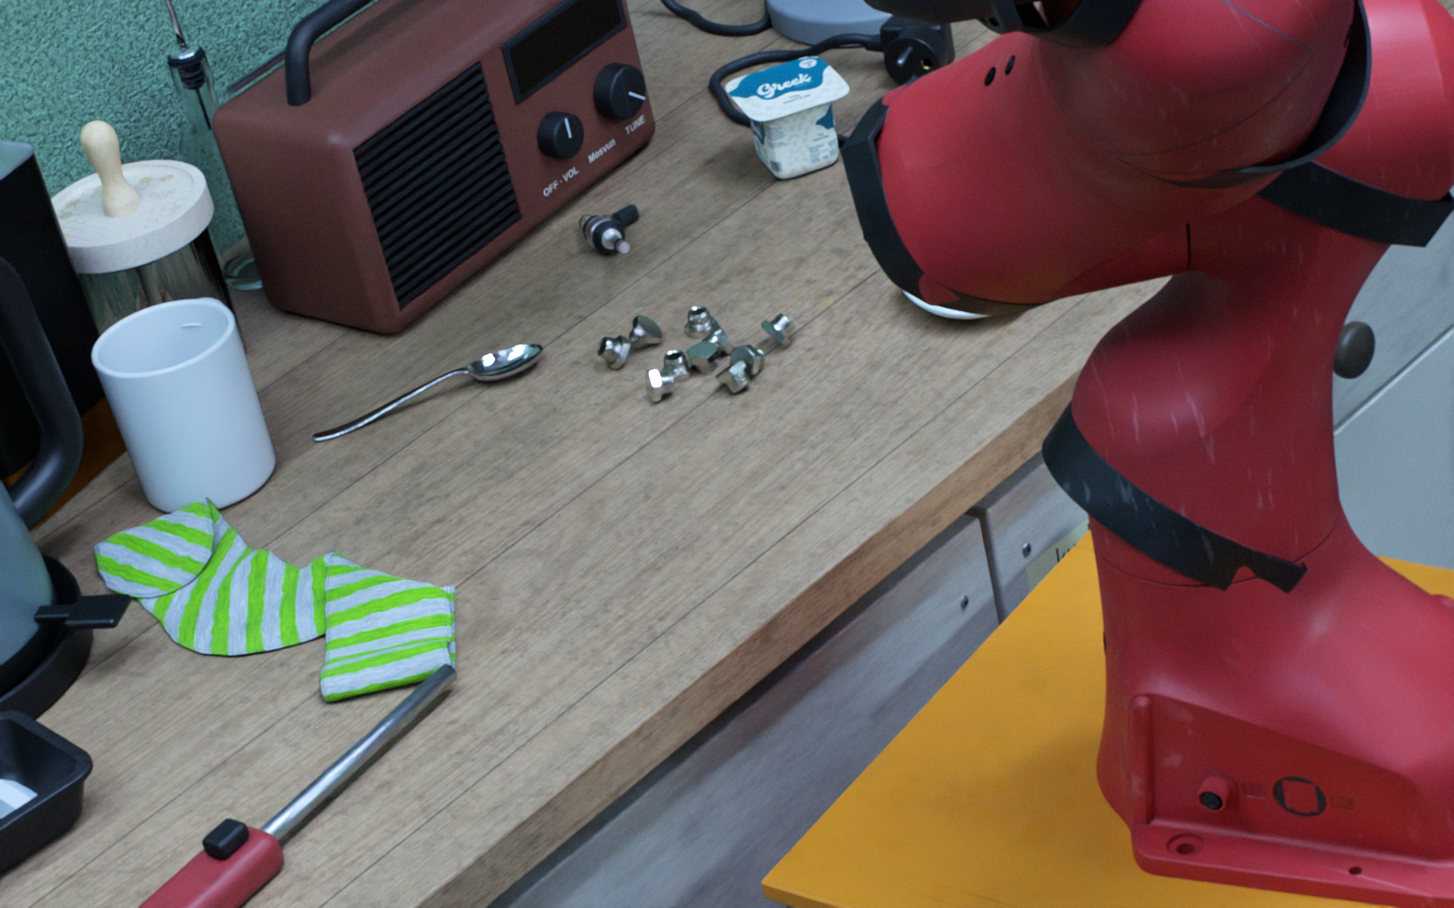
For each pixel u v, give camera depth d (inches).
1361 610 59.37
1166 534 58.06
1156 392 57.25
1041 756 64.66
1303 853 60.15
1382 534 81.53
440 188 77.46
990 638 68.18
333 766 63.20
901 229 55.15
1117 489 58.12
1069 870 61.73
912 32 81.63
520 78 78.52
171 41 81.03
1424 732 58.51
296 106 76.25
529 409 73.77
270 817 63.37
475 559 69.22
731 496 69.02
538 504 70.44
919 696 70.05
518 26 78.18
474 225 78.60
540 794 62.06
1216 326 56.64
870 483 68.25
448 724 64.57
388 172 76.72
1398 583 60.25
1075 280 54.97
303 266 77.94
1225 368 56.43
